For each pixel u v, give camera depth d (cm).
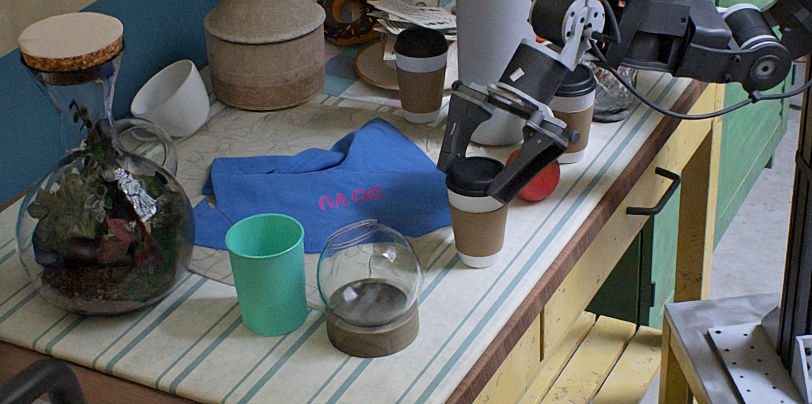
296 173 168.3
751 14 155.2
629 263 252.7
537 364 162.1
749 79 152.8
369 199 163.2
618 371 229.3
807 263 184.4
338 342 140.0
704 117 151.3
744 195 306.8
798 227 185.1
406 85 177.0
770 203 324.9
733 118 286.6
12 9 165.6
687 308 210.0
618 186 168.1
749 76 152.6
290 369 138.3
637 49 149.1
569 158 169.4
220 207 164.2
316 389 135.5
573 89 164.1
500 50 167.3
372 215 161.1
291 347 141.3
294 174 166.3
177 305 148.3
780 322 195.6
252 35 179.7
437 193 163.7
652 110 180.9
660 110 150.1
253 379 137.2
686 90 188.2
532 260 152.8
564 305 165.2
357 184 164.4
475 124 152.1
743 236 313.6
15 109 169.6
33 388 117.8
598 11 146.6
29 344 144.1
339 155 170.2
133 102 179.1
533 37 169.4
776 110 321.6
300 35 180.6
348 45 199.3
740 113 289.6
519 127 173.3
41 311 148.3
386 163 171.2
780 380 193.3
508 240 156.4
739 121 291.8
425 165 170.6
